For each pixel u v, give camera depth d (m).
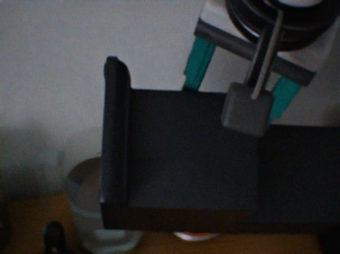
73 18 0.779
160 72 0.848
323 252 0.842
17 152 0.886
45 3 0.760
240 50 0.452
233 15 0.414
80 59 0.815
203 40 0.478
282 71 0.452
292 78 0.453
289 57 0.434
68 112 0.861
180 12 0.800
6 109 0.841
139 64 0.835
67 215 0.896
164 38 0.818
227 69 0.863
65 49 0.803
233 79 0.875
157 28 0.808
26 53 0.796
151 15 0.795
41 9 0.764
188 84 0.540
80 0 0.766
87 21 0.785
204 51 0.489
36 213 0.898
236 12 0.412
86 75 0.831
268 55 0.369
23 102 0.839
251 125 0.374
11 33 0.776
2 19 0.763
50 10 0.767
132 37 0.809
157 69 0.844
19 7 0.757
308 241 0.859
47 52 0.801
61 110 0.857
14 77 0.814
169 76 0.854
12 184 0.919
